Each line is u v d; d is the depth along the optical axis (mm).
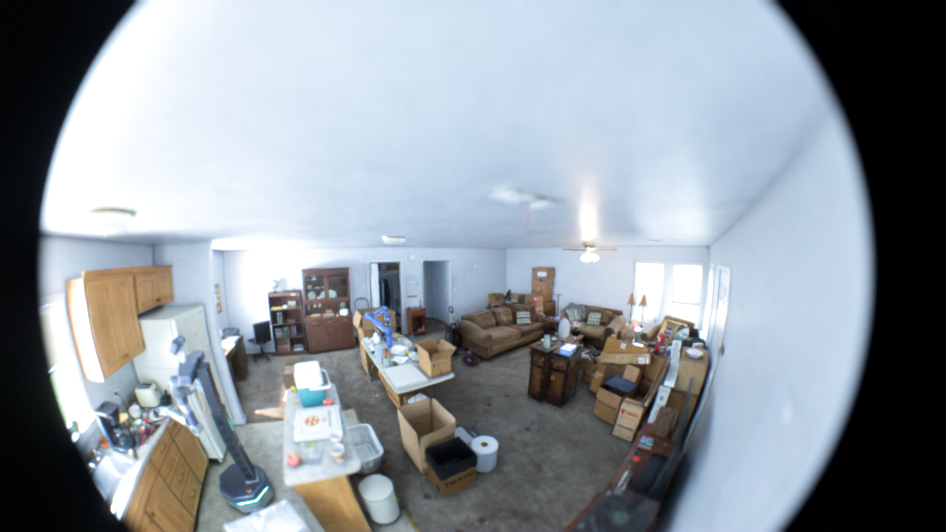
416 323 6479
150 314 1052
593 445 1979
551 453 2001
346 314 5043
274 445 1783
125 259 791
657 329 3761
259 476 1125
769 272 381
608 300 5345
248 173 503
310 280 4630
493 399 3234
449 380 3865
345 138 439
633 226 1717
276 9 98
